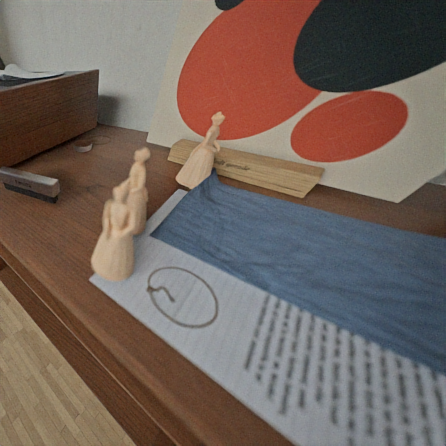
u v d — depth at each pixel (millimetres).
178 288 174
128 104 523
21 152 373
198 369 131
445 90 173
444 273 158
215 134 227
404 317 138
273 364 129
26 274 450
